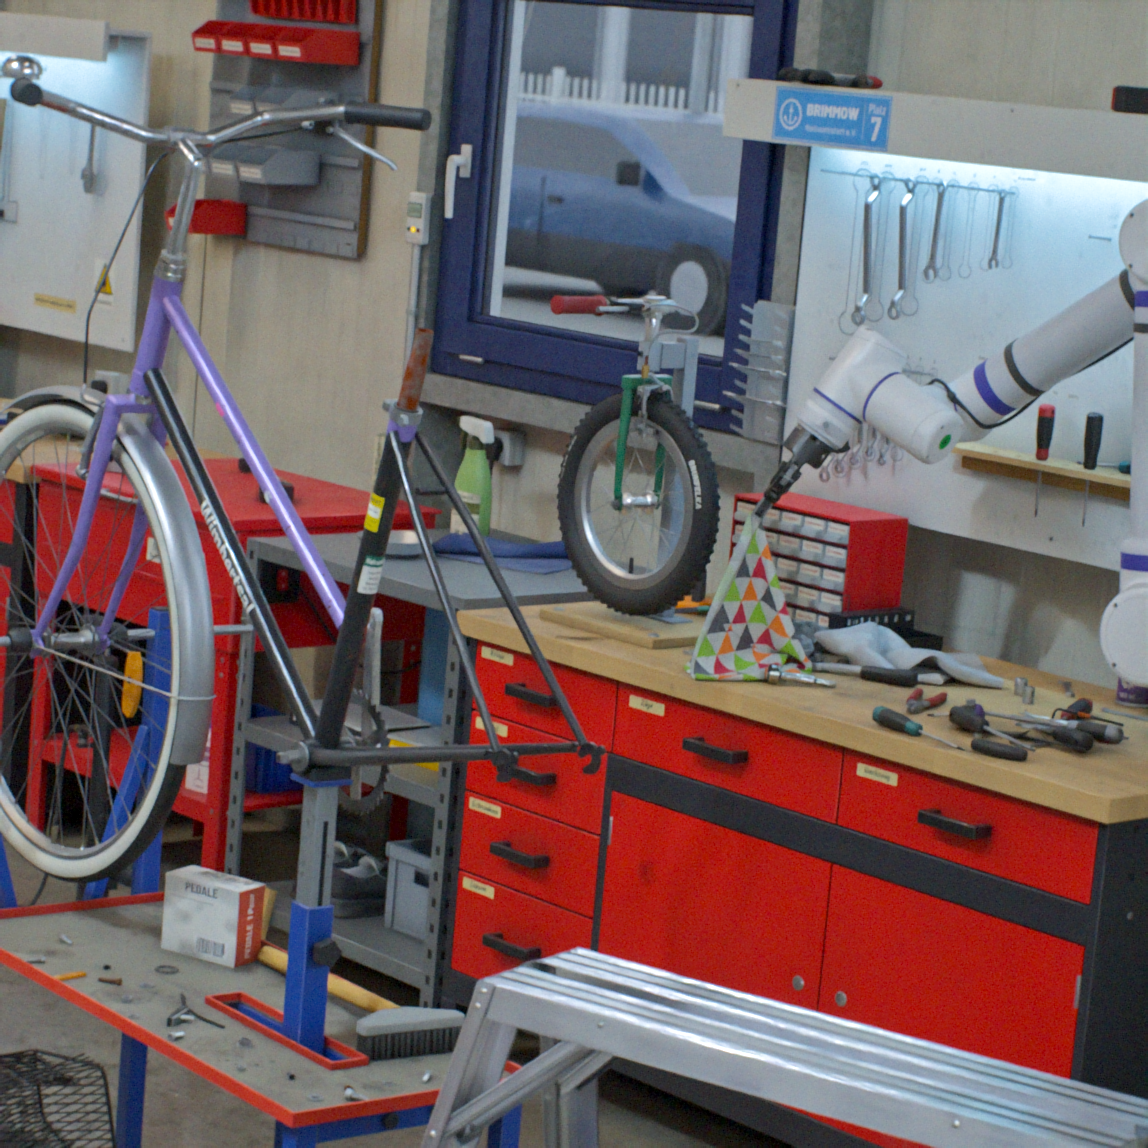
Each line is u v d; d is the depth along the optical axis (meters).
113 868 4.502
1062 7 5.821
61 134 7.938
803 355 6.100
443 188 6.948
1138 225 4.955
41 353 8.351
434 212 6.943
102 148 7.809
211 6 7.734
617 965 3.551
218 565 6.505
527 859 5.696
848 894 5.178
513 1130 4.073
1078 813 4.789
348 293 7.393
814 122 5.889
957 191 5.798
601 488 6.789
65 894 6.846
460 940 5.906
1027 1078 3.273
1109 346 5.242
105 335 7.836
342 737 4.109
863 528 5.812
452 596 5.933
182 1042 4.120
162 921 4.660
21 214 8.088
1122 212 5.526
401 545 6.272
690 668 5.394
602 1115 5.719
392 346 7.286
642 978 3.506
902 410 5.294
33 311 8.067
